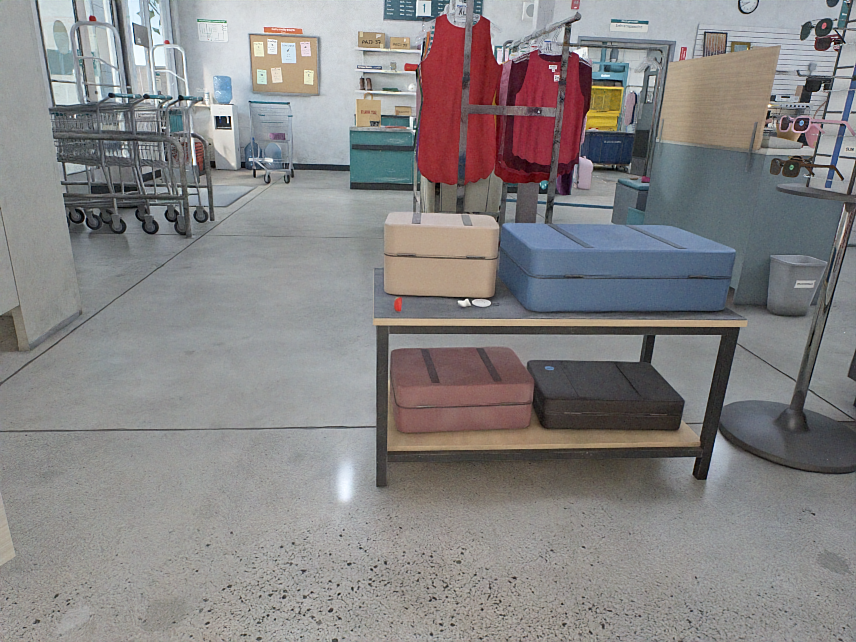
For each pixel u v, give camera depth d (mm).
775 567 1408
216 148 9152
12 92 2321
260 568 1346
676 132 4037
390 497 1609
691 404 2200
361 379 2302
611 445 1697
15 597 1244
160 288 3324
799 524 1563
